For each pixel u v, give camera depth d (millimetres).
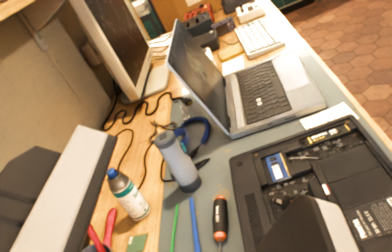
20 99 822
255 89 885
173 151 645
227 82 982
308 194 549
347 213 482
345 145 599
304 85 804
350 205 491
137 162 879
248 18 1382
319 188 538
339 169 552
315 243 57
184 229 624
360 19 2811
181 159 658
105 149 53
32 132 822
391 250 415
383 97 1928
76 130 54
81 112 1077
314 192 536
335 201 507
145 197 750
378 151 543
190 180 679
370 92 2012
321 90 793
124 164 898
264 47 1077
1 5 461
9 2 481
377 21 2666
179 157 655
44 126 874
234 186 618
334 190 524
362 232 450
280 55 981
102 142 54
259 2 1413
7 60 825
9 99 785
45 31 1041
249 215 551
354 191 507
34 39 968
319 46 2735
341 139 616
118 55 1044
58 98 981
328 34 2832
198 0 2150
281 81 862
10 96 792
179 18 2210
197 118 907
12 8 483
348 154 569
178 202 690
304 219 63
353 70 2266
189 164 671
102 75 1327
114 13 1140
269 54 1065
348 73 2262
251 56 1082
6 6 471
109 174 645
